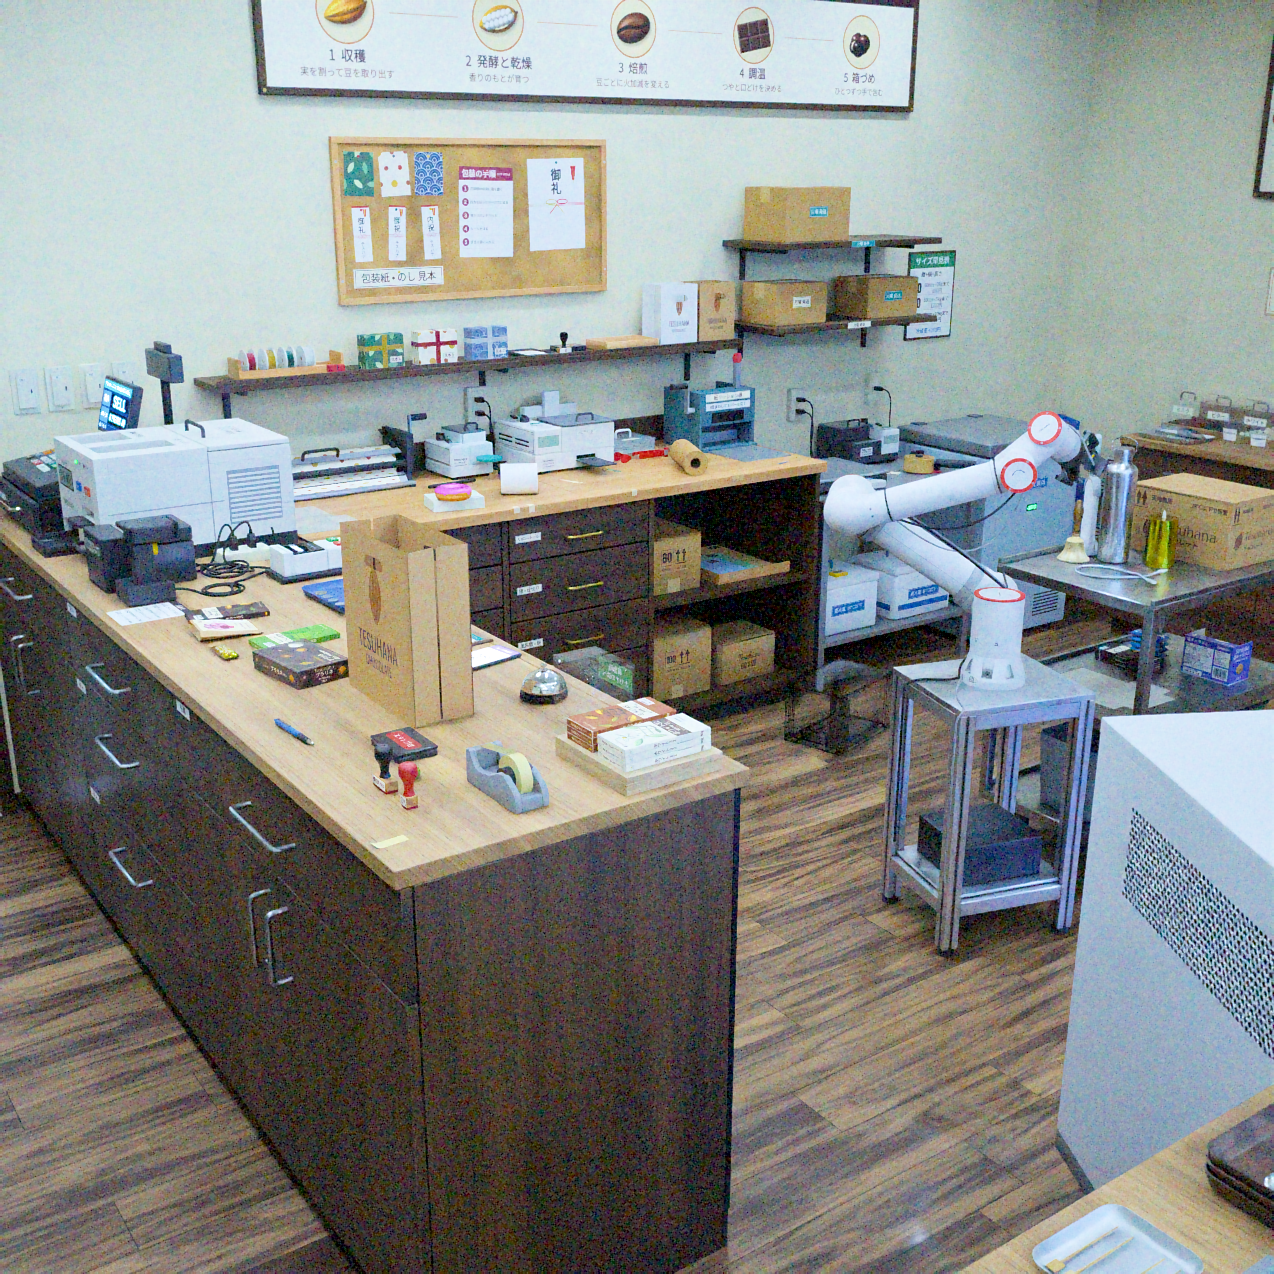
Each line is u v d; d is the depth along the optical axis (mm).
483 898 2016
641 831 2154
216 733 2488
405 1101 2058
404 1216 2147
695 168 4962
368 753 2300
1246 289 5562
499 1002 2082
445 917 1987
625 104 4721
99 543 3109
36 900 3695
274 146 4124
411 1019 2001
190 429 3576
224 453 3395
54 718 3578
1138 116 5810
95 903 3680
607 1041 2226
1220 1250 1254
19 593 3656
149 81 3889
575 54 4575
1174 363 5876
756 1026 3163
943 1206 2620
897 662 5462
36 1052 3066
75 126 3813
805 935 3536
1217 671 3843
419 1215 2101
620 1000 2219
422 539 2500
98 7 3771
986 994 3287
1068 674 3906
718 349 4969
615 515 4381
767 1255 2502
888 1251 2511
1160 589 3548
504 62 4444
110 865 3356
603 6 4588
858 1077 2988
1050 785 3831
